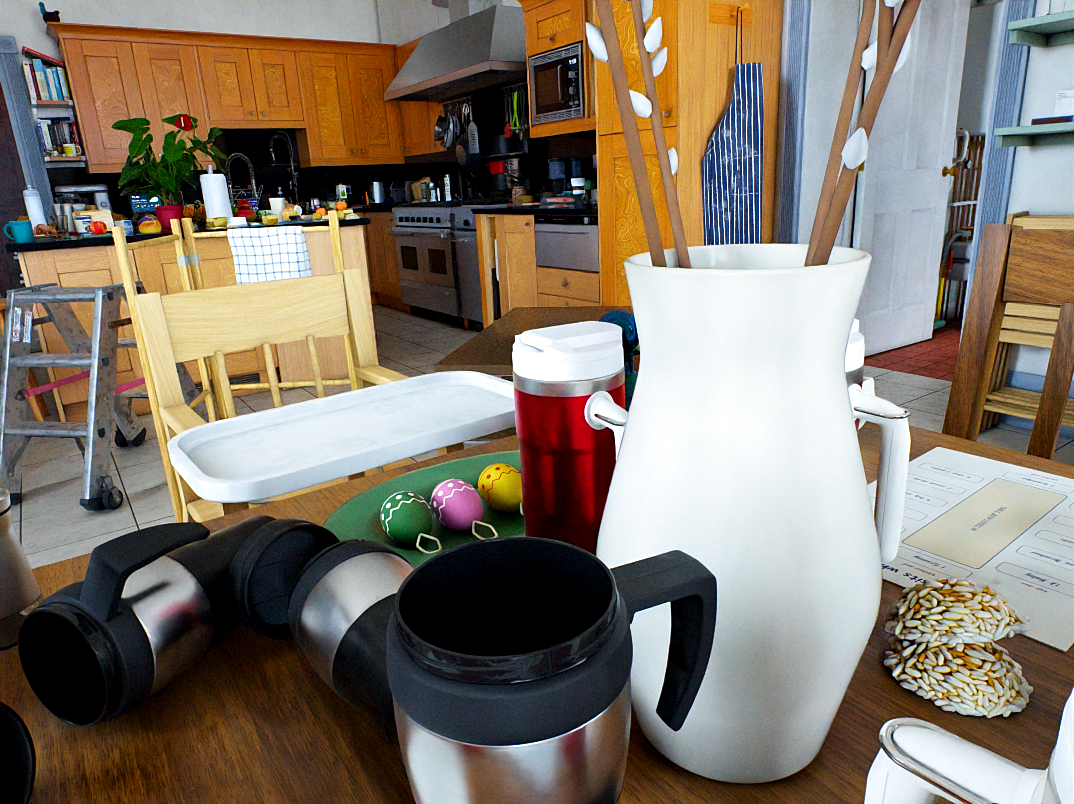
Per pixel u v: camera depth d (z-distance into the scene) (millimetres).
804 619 310
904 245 4066
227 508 941
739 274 283
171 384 1149
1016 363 2912
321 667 407
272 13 6368
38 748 413
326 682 412
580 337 468
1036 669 434
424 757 222
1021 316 2701
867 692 423
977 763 170
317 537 517
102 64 5480
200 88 5880
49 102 5406
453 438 905
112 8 5709
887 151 3812
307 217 4225
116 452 3186
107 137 5598
